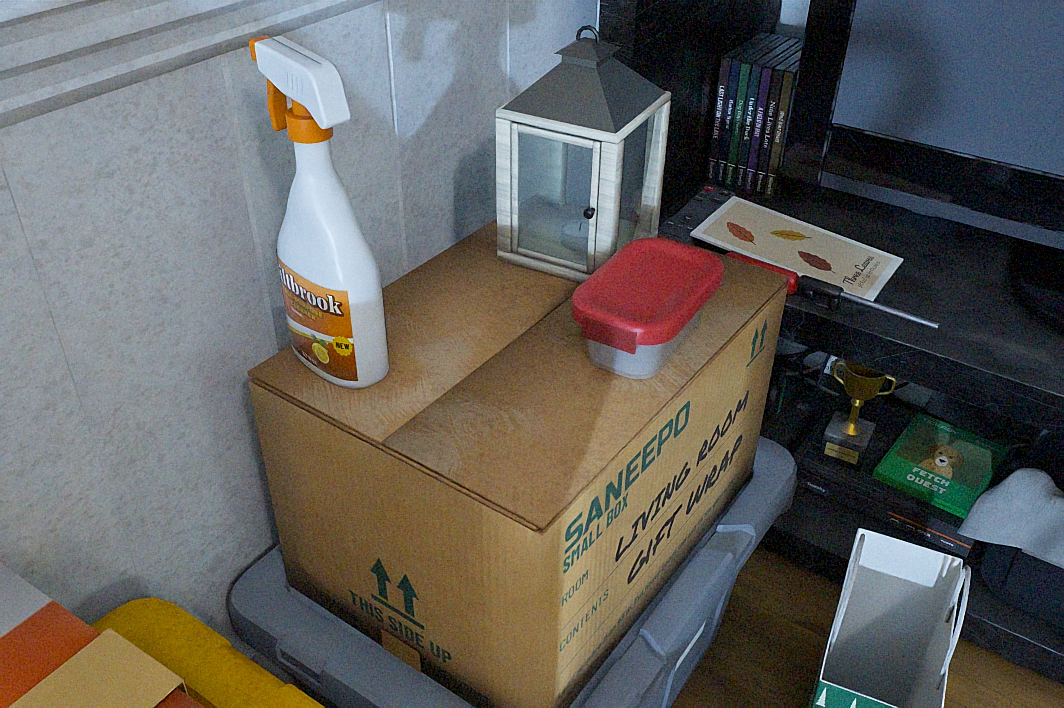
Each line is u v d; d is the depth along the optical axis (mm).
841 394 1548
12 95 679
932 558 1054
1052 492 1164
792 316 1197
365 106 984
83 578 890
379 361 810
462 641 837
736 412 989
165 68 772
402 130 1044
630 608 929
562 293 946
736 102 1374
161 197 818
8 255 724
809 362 1680
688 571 996
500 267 985
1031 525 1171
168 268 849
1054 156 1160
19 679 409
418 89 1043
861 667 1185
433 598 830
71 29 693
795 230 1312
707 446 948
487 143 1184
